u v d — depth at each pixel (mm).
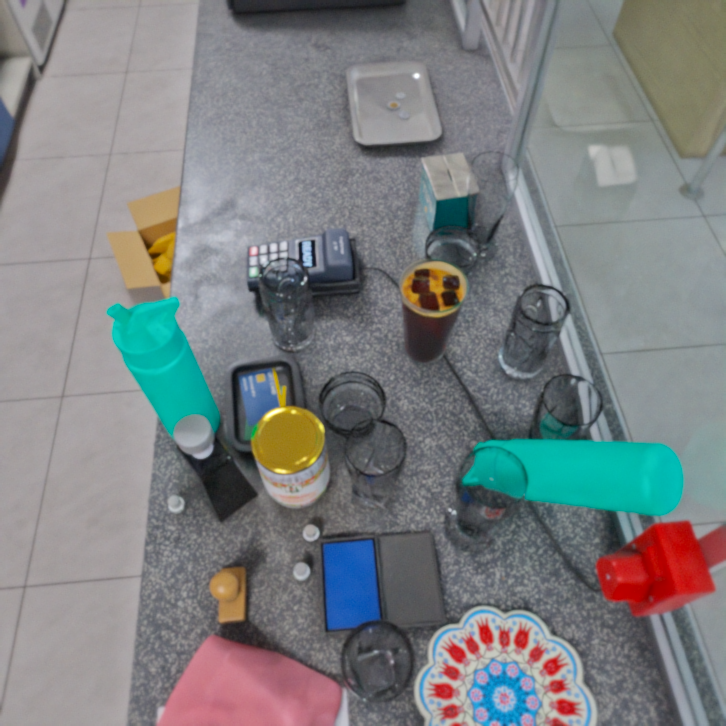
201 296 985
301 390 870
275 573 752
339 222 1072
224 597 673
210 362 917
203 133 1203
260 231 1061
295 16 1428
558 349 927
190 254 1033
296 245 972
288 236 1054
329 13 1435
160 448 842
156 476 821
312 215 1081
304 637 713
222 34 1389
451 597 736
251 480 817
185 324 954
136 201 2212
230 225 1069
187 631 717
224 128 1210
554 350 926
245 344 934
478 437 849
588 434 841
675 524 601
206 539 775
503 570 753
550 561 758
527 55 957
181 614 727
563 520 786
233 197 1106
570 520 786
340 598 723
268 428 704
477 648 696
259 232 1059
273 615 726
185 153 1171
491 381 898
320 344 933
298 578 738
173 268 1017
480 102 1252
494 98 1259
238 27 1404
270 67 1320
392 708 674
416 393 887
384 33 1389
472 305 973
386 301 978
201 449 660
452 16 1426
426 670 684
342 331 946
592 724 656
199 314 965
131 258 2102
